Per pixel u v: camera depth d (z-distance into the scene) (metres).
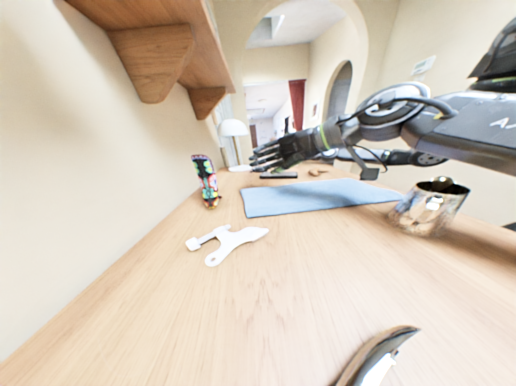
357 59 1.739
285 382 0.080
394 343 0.080
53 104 0.148
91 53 0.192
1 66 0.120
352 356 0.087
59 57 0.158
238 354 0.092
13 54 0.127
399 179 1.406
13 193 0.118
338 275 0.137
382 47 1.371
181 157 0.388
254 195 0.322
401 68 1.262
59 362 0.095
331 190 0.319
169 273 0.154
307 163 0.669
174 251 0.185
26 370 0.092
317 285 0.130
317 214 0.243
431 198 0.140
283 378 0.081
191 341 0.100
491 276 0.125
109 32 0.215
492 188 0.849
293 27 2.059
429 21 1.037
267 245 0.182
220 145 0.828
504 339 0.089
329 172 0.490
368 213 0.234
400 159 0.479
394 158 0.482
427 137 0.143
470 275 0.128
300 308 0.113
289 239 0.190
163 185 0.302
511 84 0.295
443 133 0.135
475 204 0.925
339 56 2.059
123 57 0.231
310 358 0.088
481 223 0.191
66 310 0.126
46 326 0.115
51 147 0.143
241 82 1.508
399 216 0.189
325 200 0.273
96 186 0.178
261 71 3.145
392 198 0.263
